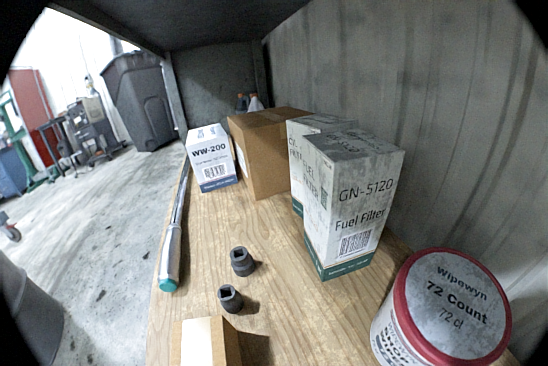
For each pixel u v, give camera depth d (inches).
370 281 13.49
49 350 9.66
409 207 18.13
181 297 13.39
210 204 24.55
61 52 55.12
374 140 10.41
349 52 19.48
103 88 79.12
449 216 13.48
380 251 15.81
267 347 10.17
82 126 63.34
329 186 9.25
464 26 7.30
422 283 6.94
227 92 46.70
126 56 52.51
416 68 12.58
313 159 10.70
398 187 19.13
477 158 10.06
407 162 17.07
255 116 25.33
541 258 5.77
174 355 7.17
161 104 75.23
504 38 5.32
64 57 57.65
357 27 16.43
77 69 65.53
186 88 42.23
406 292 6.78
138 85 61.88
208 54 39.76
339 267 13.41
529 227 6.76
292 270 15.34
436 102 12.08
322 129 13.04
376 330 8.82
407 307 6.22
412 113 14.77
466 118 9.98
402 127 16.24
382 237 17.16
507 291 8.07
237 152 27.50
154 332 10.60
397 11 11.46
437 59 10.37
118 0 9.45
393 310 6.77
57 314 14.06
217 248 17.99
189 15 18.73
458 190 12.22
